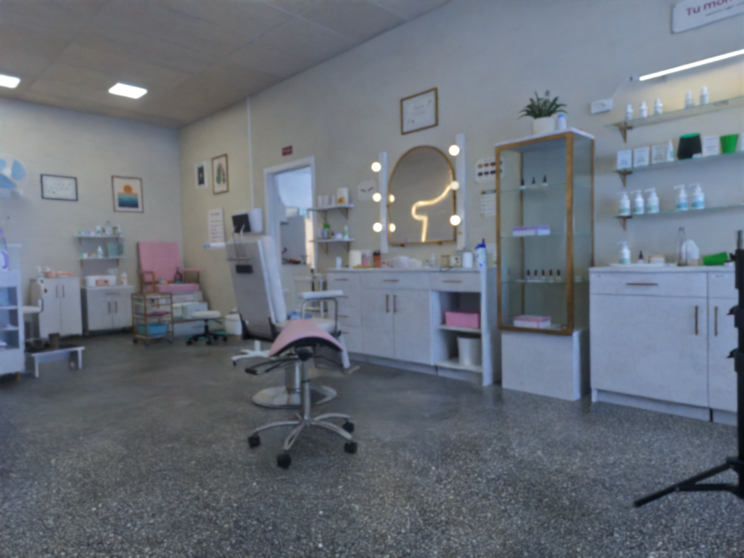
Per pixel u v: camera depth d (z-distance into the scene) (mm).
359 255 4687
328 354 3615
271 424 2494
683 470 2157
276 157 5888
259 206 6198
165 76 5538
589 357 3348
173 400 3427
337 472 2192
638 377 2946
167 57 5038
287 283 6427
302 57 5091
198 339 6074
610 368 3053
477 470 2179
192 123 7321
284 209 6463
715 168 2879
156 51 4896
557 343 3227
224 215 6817
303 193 9415
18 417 3174
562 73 3458
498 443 2484
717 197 2878
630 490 1981
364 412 3029
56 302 6259
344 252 5127
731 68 2813
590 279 3107
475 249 3629
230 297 6816
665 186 3053
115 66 5251
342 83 5020
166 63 5187
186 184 7566
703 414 2789
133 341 5962
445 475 2136
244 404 3274
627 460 2262
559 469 2176
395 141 4559
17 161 6066
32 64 5196
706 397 2720
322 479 2127
